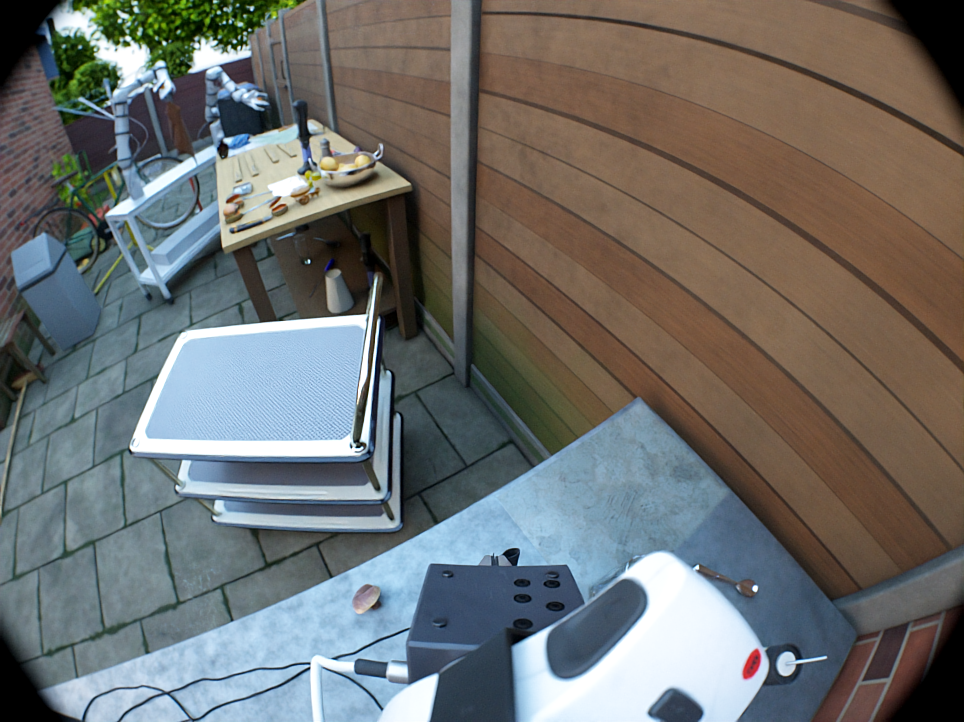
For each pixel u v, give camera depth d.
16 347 1.437
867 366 0.396
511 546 0.601
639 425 0.763
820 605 0.467
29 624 0.771
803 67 0.307
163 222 3.204
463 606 0.148
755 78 0.374
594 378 1.034
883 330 0.359
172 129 1.621
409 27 1.007
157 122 4.474
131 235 2.724
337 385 0.996
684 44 0.432
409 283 1.797
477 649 0.092
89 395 1.678
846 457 0.460
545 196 0.900
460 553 0.592
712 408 0.715
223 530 1.295
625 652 0.069
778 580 0.518
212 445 0.843
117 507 1.267
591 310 0.937
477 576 0.177
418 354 1.974
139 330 2.068
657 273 0.717
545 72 0.700
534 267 1.065
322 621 0.497
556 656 0.079
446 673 0.090
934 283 0.271
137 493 1.335
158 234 3.019
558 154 0.797
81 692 0.305
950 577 0.264
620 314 0.856
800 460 0.551
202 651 0.425
